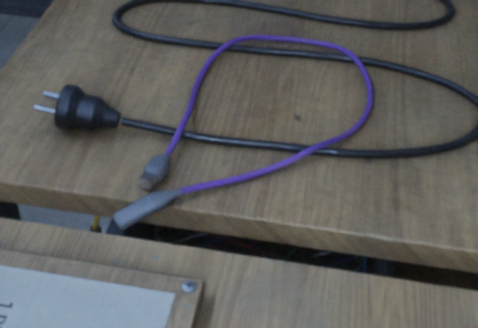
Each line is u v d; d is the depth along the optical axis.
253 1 0.768
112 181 0.555
